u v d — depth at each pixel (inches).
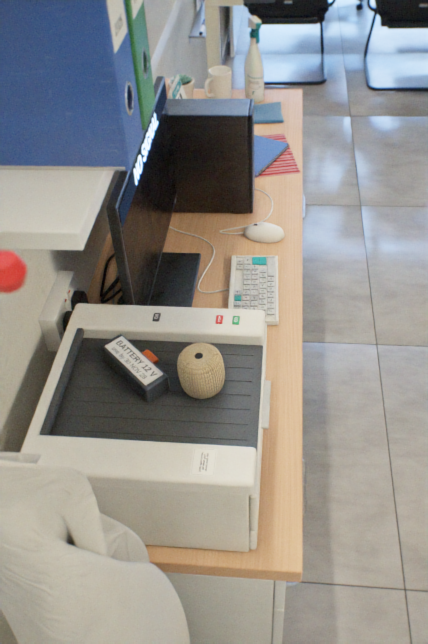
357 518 74.56
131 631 25.47
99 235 61.74
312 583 69.34
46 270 48.21
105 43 22.98
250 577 41.45
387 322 97.74
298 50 175.79
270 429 48.35
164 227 60.06
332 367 91.63
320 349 94.28
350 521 74.33
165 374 41.26
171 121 62.06
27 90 24.51
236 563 40.90
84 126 25.35
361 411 85.74
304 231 115.49
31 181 26.31
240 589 42.86
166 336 45.03
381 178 127.11
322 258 109.66
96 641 23.89
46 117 25.23
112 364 43.16
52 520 22.50
